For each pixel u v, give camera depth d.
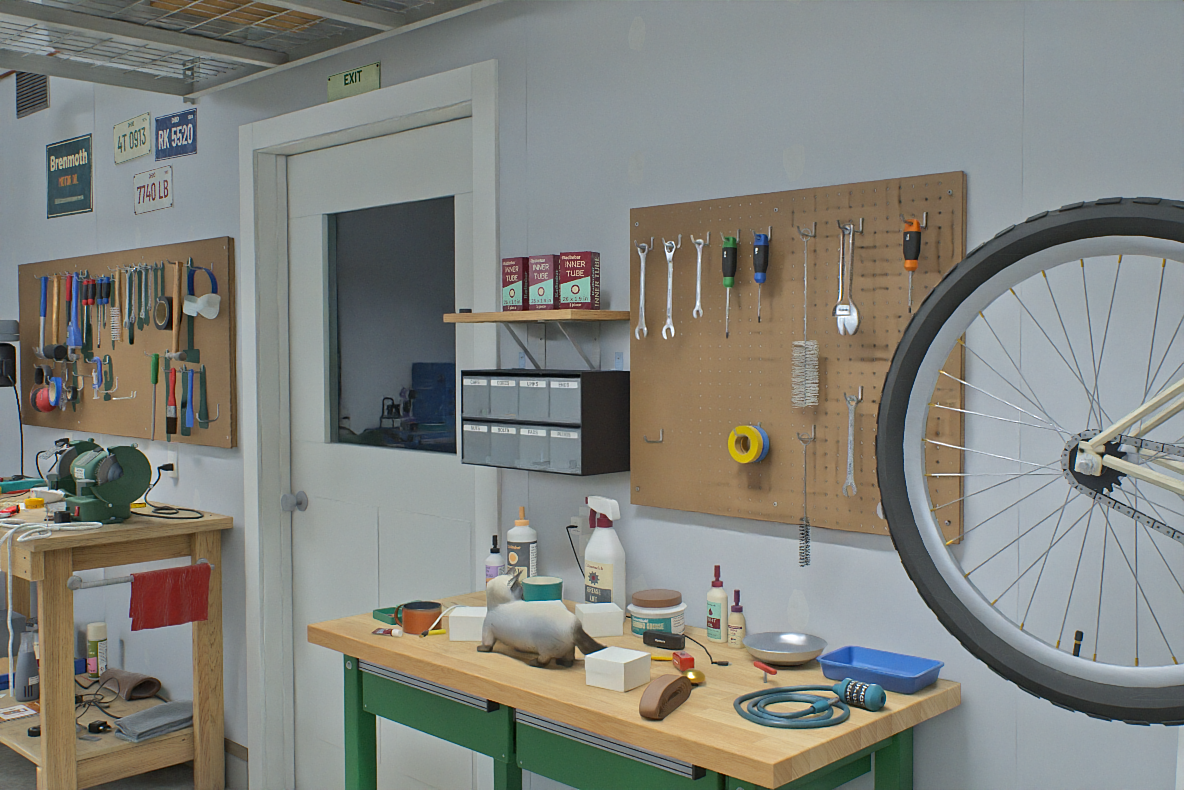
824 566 2.259
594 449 2.513
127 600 4.429
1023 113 1.959
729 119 2.386
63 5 3.275
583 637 2.115
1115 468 1.443
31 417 4.973
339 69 3.347
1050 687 1.550
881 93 2.143
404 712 2.335
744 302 2.342
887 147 2.137
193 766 4.063
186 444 4.061
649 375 2.525
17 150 5.059
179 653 4.145
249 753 3.794
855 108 2.181
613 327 2.629
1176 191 1.795
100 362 4.376
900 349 1.693
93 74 3.592
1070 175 1.907
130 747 3.678
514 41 2.827
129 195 4.313
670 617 2.348
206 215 3.914
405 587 3.356
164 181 4.112
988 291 1.608
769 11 2.309
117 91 4.357
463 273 3.140
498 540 2.909
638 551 2.596
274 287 3.726
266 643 3.737
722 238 2.308
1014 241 1.566
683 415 2.461
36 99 4.865
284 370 3.745
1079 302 1.903
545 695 1.981
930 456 2.068
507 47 2.846
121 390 4.352
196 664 3.794
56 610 3.468
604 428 2.533
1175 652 1.816
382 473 3.425
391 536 3.403
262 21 3.077
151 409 4.185
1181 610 1.808
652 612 2.342
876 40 2.146
